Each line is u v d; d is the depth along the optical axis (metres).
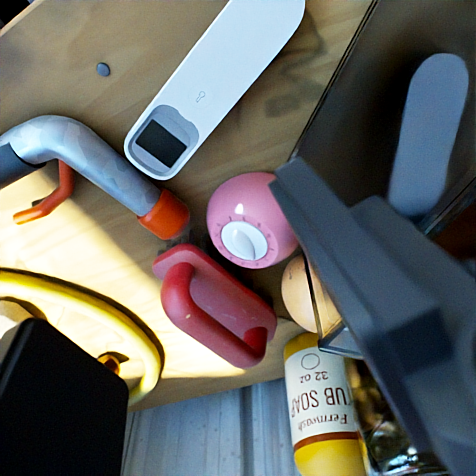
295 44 0.214
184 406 0.636
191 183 0.285
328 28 0.208
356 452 0.326
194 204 0.299
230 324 0.357
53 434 0.059
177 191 0.290
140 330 0.415
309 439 0.345
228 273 0.315
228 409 0.590
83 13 0.203
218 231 0.282
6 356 0.061
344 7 0.200
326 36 0.211
